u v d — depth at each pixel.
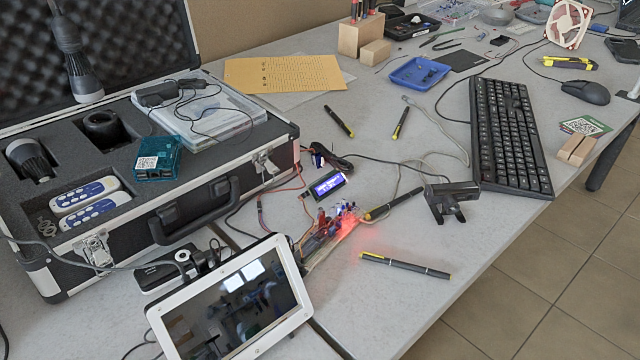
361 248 0.694
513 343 1.374
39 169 0.704
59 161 0.707
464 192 0.712
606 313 1.465
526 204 0.780
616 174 2.044
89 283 0.620
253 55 1.255
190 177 0.681
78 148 0.735
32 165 0.701
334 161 0.849
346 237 0.712
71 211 0.647
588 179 1.923
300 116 1.001
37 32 0.768
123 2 0.847
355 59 1.245
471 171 0.852
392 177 0.834
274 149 0.762
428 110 1.030
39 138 0.757
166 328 0.480
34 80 0.792
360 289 0.633
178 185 0.665
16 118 0.789
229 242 0.722
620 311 1.472
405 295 0.626
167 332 0.481
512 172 0.816
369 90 1.103
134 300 0.614
